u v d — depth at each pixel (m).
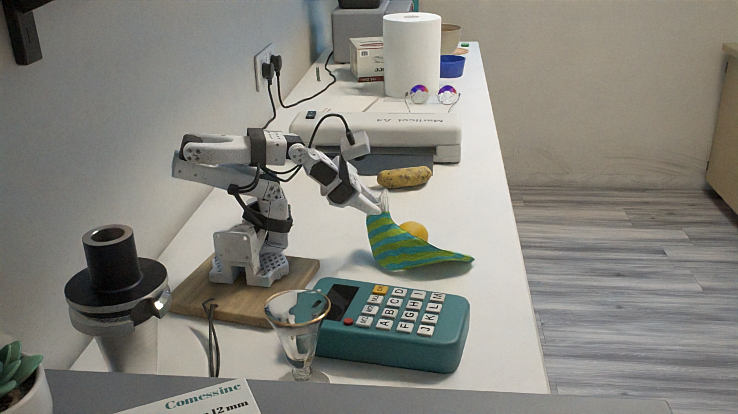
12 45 0.698
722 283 2.626
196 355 0.815
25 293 0.734
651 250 2.879
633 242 2.948
